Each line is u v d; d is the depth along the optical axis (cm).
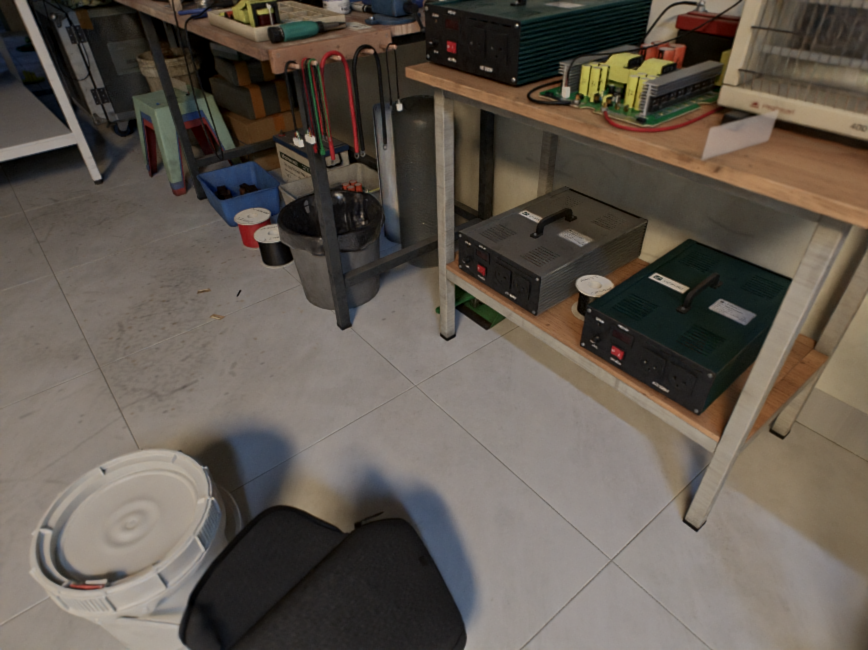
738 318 100.6
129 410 134.1
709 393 92.3
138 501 88.5
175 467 92.5
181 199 226.0
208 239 199.5
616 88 89.0
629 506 110.7
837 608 94.5
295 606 69.3
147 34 186.9
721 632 91.8
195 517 84.0
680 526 107.1
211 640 61.9
